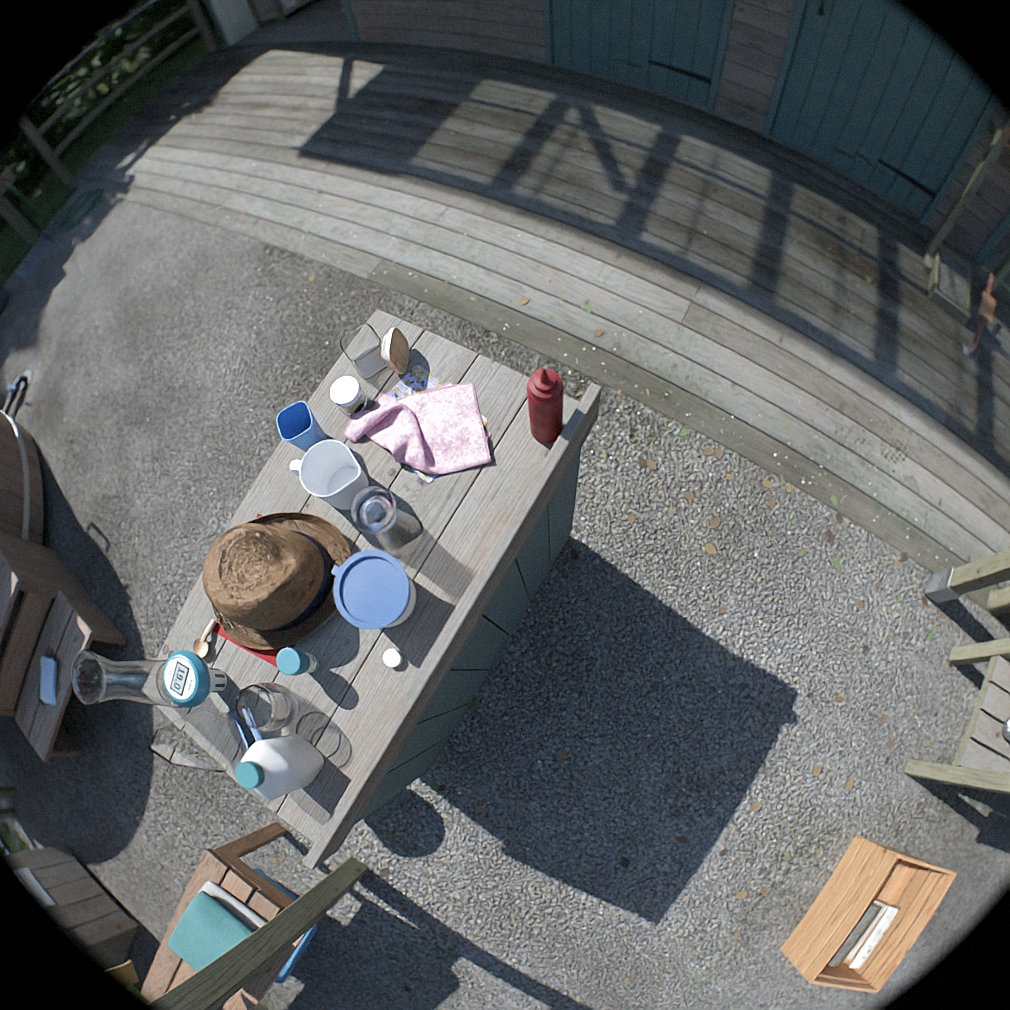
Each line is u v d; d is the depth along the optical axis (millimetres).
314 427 924
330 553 943
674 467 1851
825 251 2099
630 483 1845
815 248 2105
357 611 818
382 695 870
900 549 1707
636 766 1582
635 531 1798
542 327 2036
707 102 2351
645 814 1533
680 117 2407
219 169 2557
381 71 2723
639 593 1740
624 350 1988
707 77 2201
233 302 2200
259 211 2374
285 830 1552
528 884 1484
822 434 1851
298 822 808
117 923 1289
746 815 1499
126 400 2105
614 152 2322
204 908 981
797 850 1437
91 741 1663
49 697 1463
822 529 1754
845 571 1705
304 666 820
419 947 1419
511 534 843
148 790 1605
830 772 1509
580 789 1573
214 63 3156
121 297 2315
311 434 925
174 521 1913
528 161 2325
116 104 3166
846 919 1129
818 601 1685
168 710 873
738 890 1416
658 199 2211
